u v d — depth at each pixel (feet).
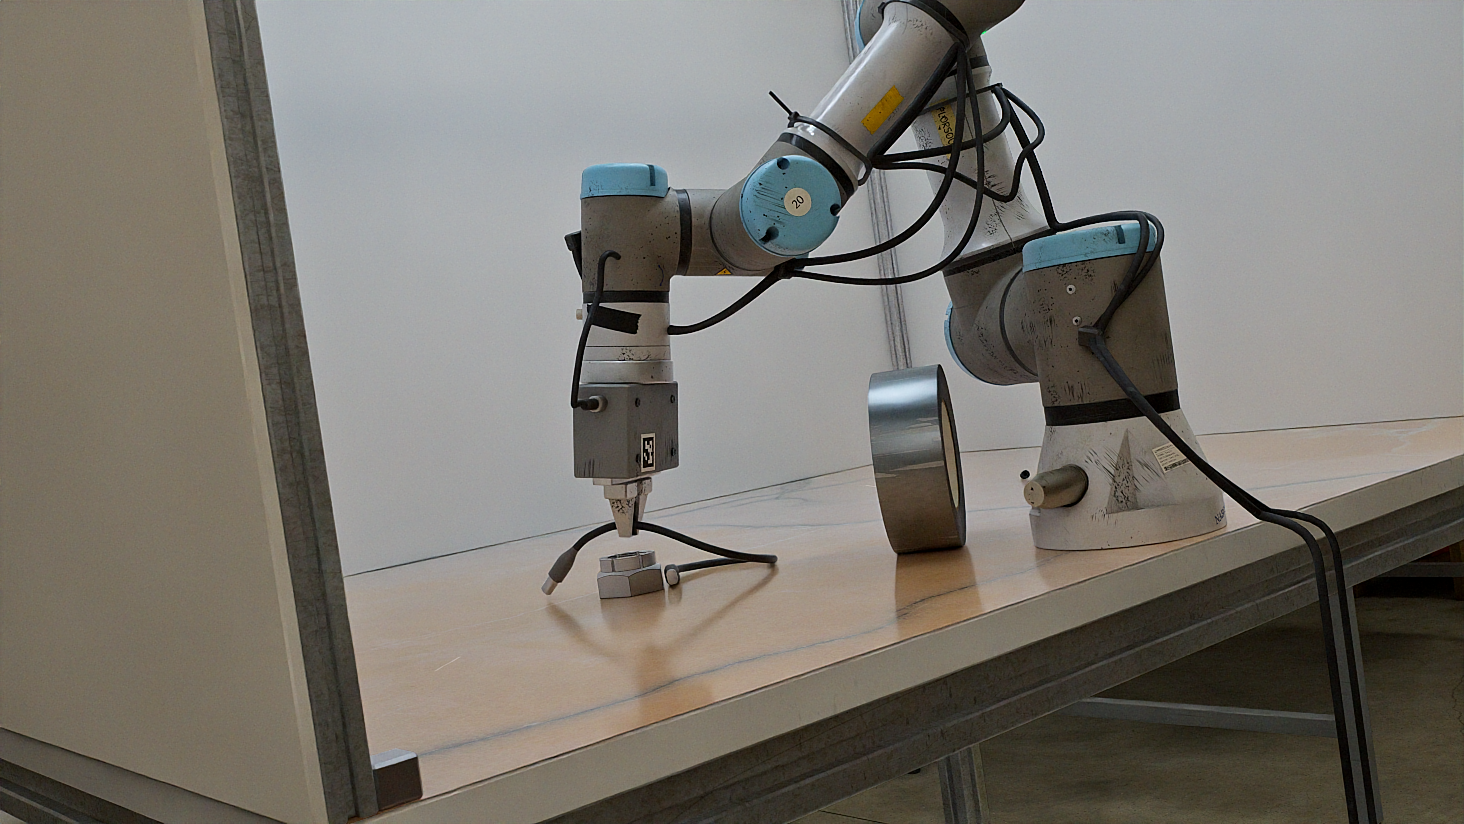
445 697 2.490
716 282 6.001
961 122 3.115
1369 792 2.937
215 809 2.046
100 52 1.957
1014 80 6.010
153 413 1.978
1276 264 5.249
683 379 5.852
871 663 2.362
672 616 3.015
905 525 3.306
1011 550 3.256
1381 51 4.874
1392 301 4.951
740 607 3.004
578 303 5.551
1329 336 5.134
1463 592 15.070
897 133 3.129
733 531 4.519
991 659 2.602
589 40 5.675
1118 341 3.101
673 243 3.367
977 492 4.631
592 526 5.420
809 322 6.325
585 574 3.959
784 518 4.692
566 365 5.495
